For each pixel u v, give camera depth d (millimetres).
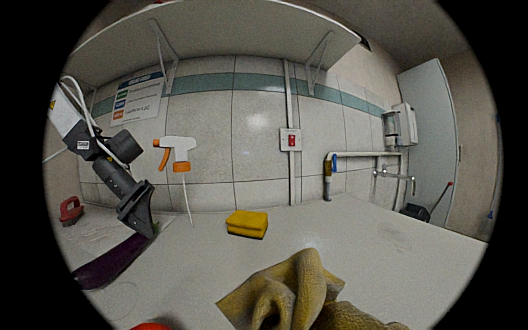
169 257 134
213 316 60
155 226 173
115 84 193
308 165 425
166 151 182
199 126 327
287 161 404
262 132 378
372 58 563
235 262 159
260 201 388
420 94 490
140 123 262
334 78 445
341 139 461
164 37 161
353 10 377
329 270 130
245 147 368
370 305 54
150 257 115
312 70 414
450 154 325
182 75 292
